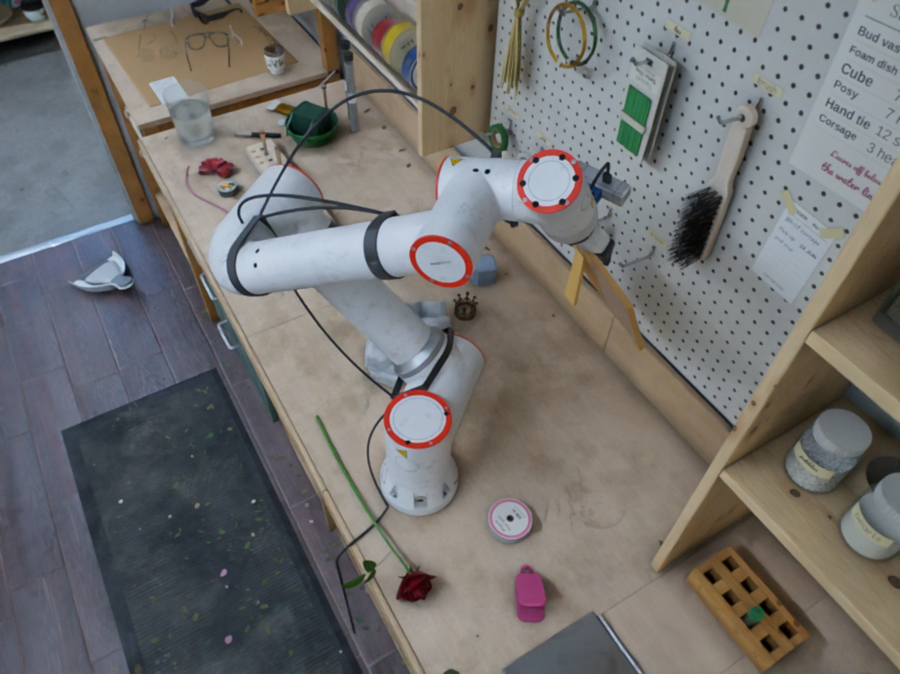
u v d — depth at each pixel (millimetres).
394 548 1269
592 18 1129
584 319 1577
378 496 1334
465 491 1342
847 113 848
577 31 1213
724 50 967
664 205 1191
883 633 823
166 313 2824
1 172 3392
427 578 1195
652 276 1292
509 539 1280
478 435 1422
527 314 1632
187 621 2055
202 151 2020
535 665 1141
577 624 1183
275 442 2447
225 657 1992
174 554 2183
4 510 2276
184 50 2380
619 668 1139
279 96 2286
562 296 1622
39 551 2190
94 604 2088
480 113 1580
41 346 2710
